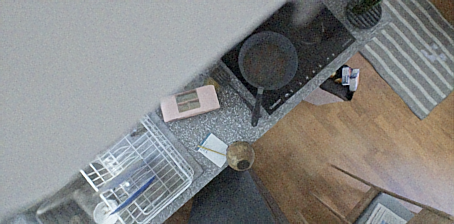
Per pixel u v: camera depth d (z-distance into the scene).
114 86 0.101
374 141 1.628
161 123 0.723
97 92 0.094
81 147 0.137
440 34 1.674
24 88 0.063
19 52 0.052
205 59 0.172
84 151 0.147
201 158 0.719
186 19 0.097
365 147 1.624
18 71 0.056
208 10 0.105
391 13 1.686
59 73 0.068
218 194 0.757
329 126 1.635
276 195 1.599
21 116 0.072
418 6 1.690
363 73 1.662
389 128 1.634
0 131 0.071
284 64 0.730
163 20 0.085
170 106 0.637
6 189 0.109
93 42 0.067
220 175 0.949
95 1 0.055
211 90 0.649
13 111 0.067
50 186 0.158
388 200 1.150
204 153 0.712
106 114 0.121
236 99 0.732
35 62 0.058
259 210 0.493
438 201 1.599
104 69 0.083
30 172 0.113
